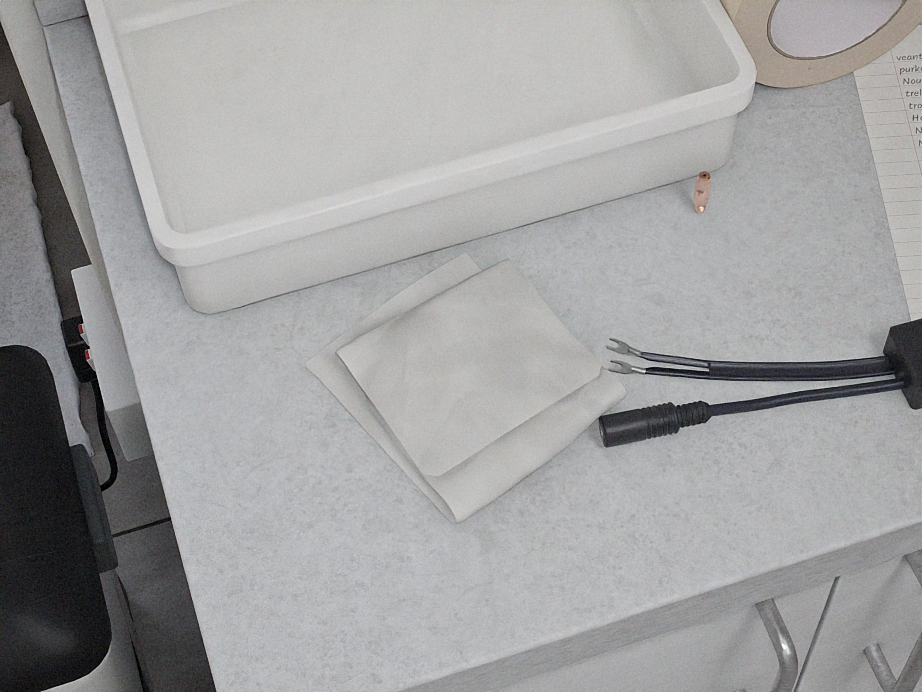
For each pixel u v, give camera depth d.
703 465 0.782
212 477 0.786
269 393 0.810
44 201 1.962
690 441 0.788
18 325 1.857
